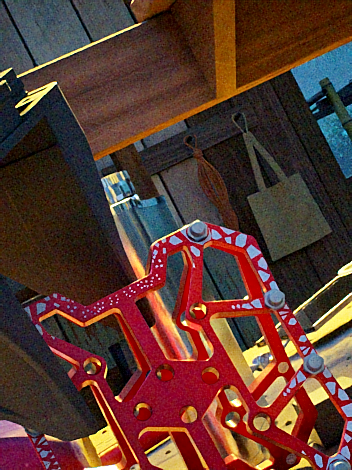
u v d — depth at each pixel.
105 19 3.824
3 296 0.307
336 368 0.566
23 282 0.385
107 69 0.841
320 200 3.927
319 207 3.923
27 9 3.761
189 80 0.856
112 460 0.579
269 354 0.669
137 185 2.956
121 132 0.837
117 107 0.839
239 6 0.874
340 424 0.401
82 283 0.378
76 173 0.362
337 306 0.677
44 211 0.370
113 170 3.737
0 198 0.373
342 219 3.939
